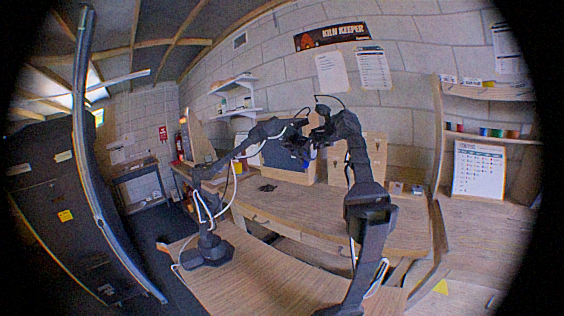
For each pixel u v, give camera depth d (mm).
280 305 379
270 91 1306
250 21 1205
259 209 770
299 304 374
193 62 2090
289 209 741
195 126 1660
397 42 518
